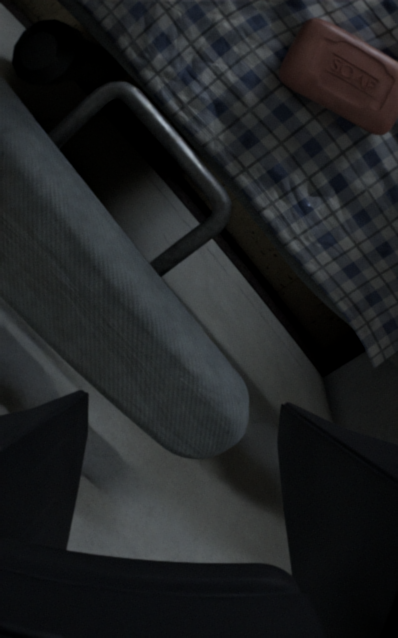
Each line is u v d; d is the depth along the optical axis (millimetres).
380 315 360
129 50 280
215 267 1034
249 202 332
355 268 344
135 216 795
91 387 424
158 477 425
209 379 239
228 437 253
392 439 935
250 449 634
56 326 229
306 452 89
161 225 887
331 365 1345
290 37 268
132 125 1139
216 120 302
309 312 1349
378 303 355
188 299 777
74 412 95
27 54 474
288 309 1351
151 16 267
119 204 763
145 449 436
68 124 220
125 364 235
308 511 83
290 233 336
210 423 249
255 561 462
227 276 1076
